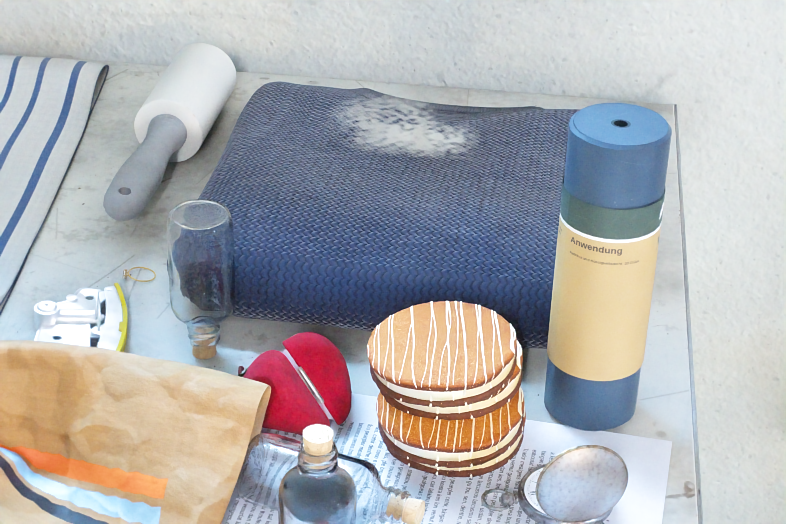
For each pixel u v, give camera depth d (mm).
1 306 1126
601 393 1017
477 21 1397
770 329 1520
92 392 972
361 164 1212
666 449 1022
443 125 1293
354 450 1012
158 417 954
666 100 1416
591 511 941
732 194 1454
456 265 1088
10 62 1389
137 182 1199
